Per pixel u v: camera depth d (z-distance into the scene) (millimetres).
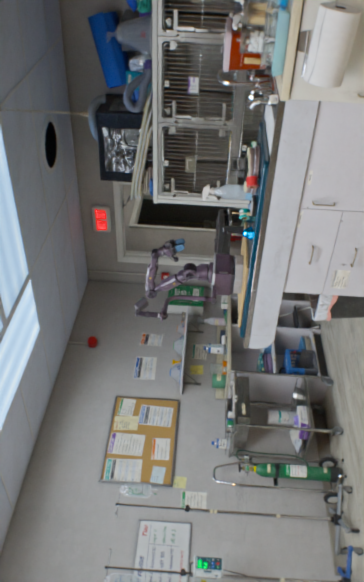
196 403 5053
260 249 2827
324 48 2036
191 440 4741
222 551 4003
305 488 4419
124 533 4087
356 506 3830
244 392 4541
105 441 4708
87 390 5135
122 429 4791
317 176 2562
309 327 5846
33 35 3979
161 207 9315
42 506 4232
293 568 3916
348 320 4353
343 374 4402
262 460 4609
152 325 5848
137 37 3946
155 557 3945
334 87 2126
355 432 3981
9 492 4094
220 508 4265
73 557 3933
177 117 4240
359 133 2418
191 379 5276
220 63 4670
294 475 4210
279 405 4983
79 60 4829
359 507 3761
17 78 3721
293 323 5751
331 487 4249
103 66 4487
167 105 4541
